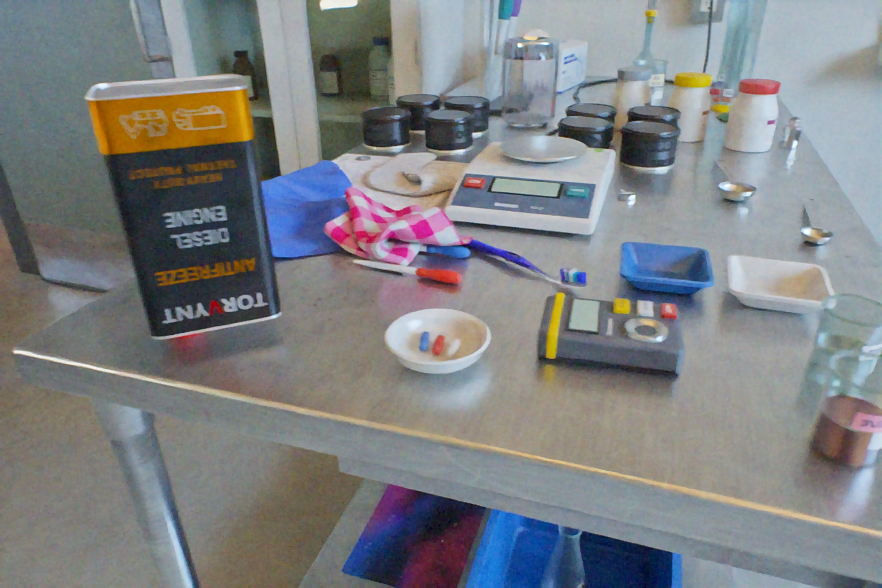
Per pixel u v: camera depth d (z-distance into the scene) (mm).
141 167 455
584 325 506
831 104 1594
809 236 699
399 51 1510
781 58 1584
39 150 2306
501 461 420
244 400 476
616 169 968
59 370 535
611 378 488
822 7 1510
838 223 759
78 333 562
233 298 523
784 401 459
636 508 401
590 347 494
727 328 550
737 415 446
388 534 1181
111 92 455
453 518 1212
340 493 1573
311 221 768
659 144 942
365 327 563
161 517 663
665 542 516
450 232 662
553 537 1165
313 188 858
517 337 543
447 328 539
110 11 1925
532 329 554
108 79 2045
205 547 1434
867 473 394
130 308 601
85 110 2140
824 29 1529
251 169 484
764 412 449
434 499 1257
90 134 2181
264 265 521
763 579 1336
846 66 1548
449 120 1040
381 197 859
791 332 543
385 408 460
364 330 558
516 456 415
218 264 506
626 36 1674
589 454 414
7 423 1838
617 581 1080
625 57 1698
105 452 1721
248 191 489
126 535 1469
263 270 522
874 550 359
